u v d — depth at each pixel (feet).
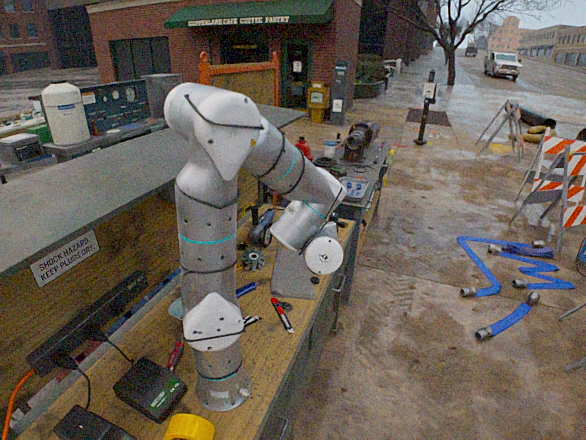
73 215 1.901
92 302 2.981
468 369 6.208
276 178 2.109
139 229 3.430
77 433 2.030
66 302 2.701
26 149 11.602
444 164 18.308
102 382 2.855
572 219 9.729
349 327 7.274
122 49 34.217
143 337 3.377
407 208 12.924
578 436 4.783
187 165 1.618
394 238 10.809
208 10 27.030
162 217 3.752
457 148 21.690
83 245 2.785
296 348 3.329
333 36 25.542
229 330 2.016
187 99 1.507
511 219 11.747
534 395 5.587
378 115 32.279
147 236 3.568
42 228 1.745
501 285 8.510
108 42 33.964
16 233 1.671
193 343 1.971
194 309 1.927
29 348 2.405
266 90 9.609
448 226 11.629
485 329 6.917
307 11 23.186
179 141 3.327
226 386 2.607
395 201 13.508
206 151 1.512
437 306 7.885
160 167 2.681
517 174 17.209
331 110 26.578
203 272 1.787
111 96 14.547
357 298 8.151
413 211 12.681
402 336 7.030
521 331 7.069
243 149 1.556
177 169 2.680
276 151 1.971
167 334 3.432
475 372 6.136
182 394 2.745
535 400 5.492
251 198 5.952
